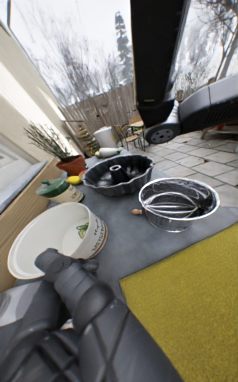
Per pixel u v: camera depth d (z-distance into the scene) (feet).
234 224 0.601
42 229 0.743
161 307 0.431
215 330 0.359
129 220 0.840
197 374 0.312
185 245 0.599
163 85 0.472
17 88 4.047
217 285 0.435
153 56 0.382
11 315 0.428
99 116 11.043
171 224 0.519
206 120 0.705
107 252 0.691
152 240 0.671
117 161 1.396
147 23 0.312
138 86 0.498
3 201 1.124
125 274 0.572
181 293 0.446
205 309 0.398
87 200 1.221
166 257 0.580
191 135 8.361
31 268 0.498
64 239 0.862
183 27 0.350
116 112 11.148
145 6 0.285
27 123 2.846
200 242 0.565
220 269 0.469
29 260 0.553
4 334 0.518
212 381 0.299
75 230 0.905
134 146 9.966
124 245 0.696
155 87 0.487
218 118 0.689
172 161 6.024
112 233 0.791
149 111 0.624
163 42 0.343
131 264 0.600
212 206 0.429
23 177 1.714
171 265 0.523
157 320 0.408
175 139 8.660
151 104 0.580
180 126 0.744
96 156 2.315
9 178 1.681
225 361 0.316
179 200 0.794
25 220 0.998
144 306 0.443
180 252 0.555
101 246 0.695
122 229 0.794
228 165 4.460
